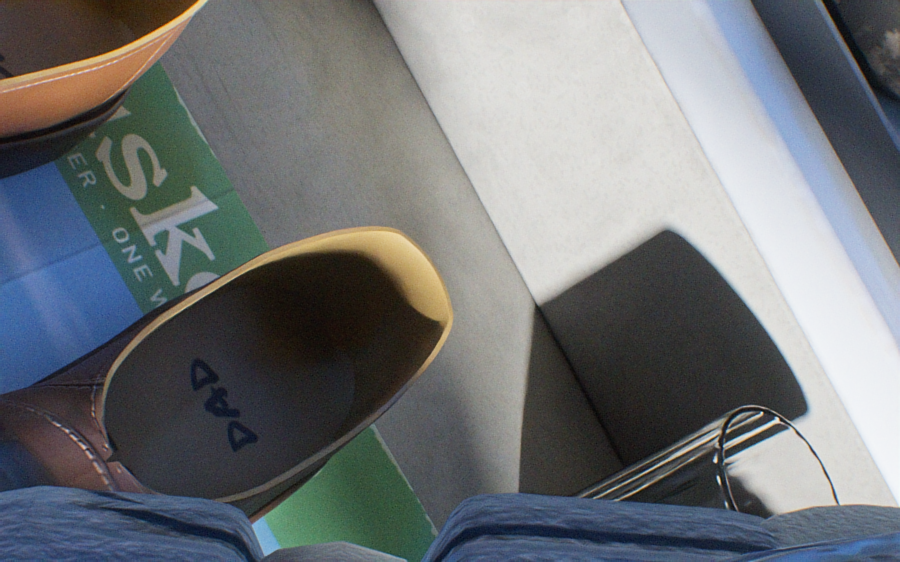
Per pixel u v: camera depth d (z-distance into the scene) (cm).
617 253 83.3
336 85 83.4
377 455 75.2
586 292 84.6
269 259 65.3
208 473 65.6
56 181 70.2
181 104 76.1
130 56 65.3
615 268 83.6
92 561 9.1
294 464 67.6
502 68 84.4
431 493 77.0
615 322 84.1
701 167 80.4
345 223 80.1
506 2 83.6
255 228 75.9
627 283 83.4
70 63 69.0
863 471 79.5
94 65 63.7
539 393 83.9
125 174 72.6
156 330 65.6
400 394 66.1
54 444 56.0
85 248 69.8
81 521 9.4
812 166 61.8
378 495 74.4
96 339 68.4
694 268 81.6
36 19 68.9
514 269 86.3
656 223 82.1
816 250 61.1
